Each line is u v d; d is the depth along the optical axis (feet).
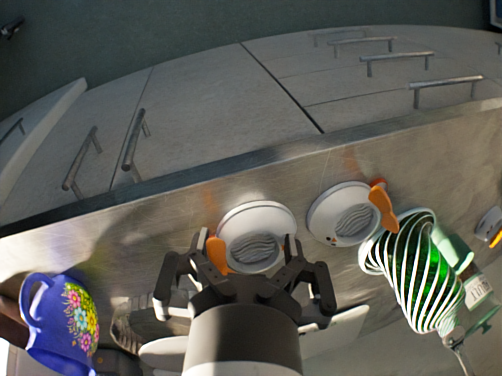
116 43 3.067
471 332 1.463
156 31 3.107
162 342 1.312
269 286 0.683
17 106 3.105
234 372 0.407
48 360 0.825
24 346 1.193
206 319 0.543
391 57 1.576
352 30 2.280
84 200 0.940
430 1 3.258
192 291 1.184
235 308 0.544
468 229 1.512
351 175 0.991
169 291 0.667
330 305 0.653
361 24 3.461
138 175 1.162
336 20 3.393
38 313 0.791
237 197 0.951
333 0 3.210
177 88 2.057
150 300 1.122
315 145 0.934
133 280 1.114
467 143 1.030
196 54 2.860
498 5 2.762
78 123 2.031
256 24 3.297
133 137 1.219
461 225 1.443
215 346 0.466
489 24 3.503
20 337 1.206
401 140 0.943
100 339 1.427
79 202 0.937
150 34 3.111
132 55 3.216
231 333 0.487
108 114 1.985
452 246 1.389
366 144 0.924
